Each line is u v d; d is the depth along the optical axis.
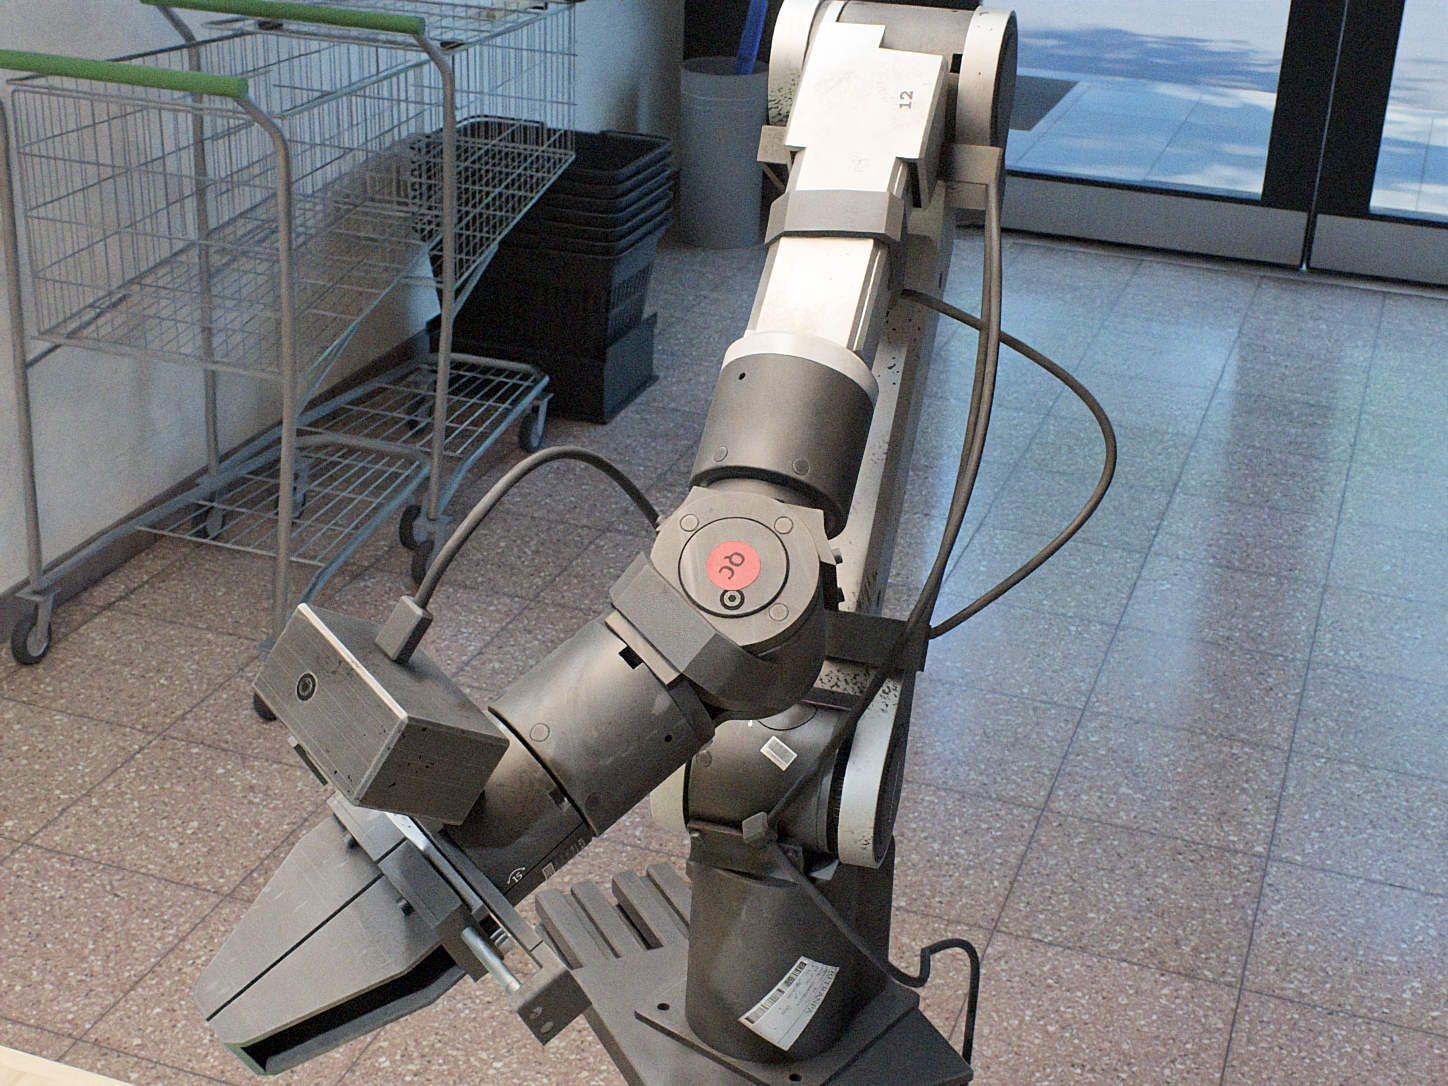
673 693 0.665
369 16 3.051
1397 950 2.598
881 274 0.743
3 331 3.098
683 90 5.240
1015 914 2.640
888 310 0.830
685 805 0.800
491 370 4.220
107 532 3.430
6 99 3.012
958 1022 2.433
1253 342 4.802
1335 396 4.482
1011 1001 2.473
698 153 5.256
